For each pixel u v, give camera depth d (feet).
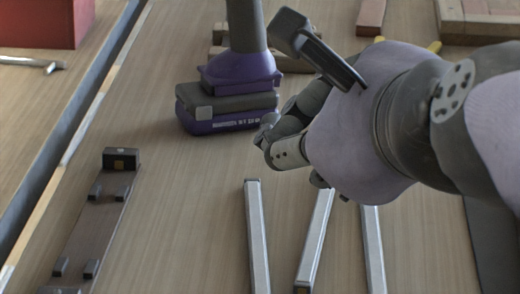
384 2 6.661
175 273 4.115
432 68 1.981
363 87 2.226
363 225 4.385
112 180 4.706
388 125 2.104
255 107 5.177
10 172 4.644
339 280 4.091
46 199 7.296
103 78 5.999
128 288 4.021
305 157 2.375
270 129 2.605
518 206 1.653
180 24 6.466
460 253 4.270
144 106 5.436
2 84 5.465
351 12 6.699
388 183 2.247
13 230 4.474
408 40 6.297
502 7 6.635
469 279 4.107
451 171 1.869
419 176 2.053
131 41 15.140
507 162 1.651
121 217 4.461
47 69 5.555
